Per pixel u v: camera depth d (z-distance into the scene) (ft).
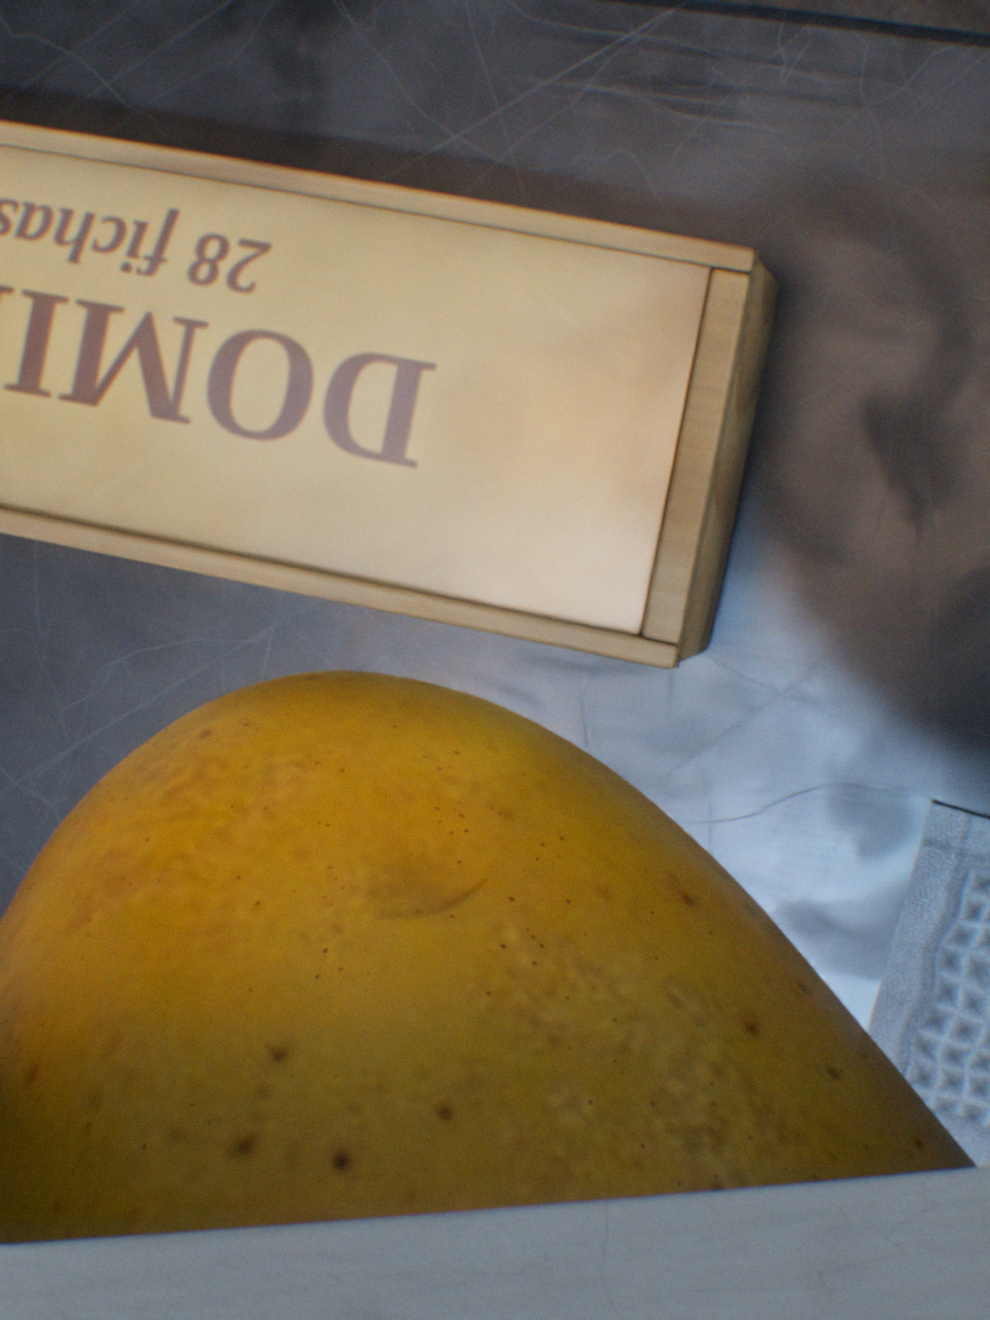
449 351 1.421
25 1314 0.238
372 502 1.432
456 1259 0.242
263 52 1.589
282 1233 0.251
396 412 1.427
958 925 1.531
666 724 1.564
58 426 1.461
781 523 1.548
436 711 0.498
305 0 1.584
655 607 1.391
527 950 0.456
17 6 1.615
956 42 1.518
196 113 1.598
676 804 1.565
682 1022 0.457
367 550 1.433
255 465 1.442
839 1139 0.458
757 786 1.556
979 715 1.532
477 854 0.468
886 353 1.533
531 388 1.414
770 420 1.546
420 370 1.424
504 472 1.419
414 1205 0.428
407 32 1.574
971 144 1.519
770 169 1.540
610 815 0.489
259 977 0.451
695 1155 0.440
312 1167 0.433
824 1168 0.451
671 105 1.548
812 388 1.541
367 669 1.594
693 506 1.385
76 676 1.626
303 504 1.438
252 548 1.444
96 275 1.453
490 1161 0.432
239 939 0.455
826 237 1.536
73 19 1.609
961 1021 1.532
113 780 0.503
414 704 0.499
